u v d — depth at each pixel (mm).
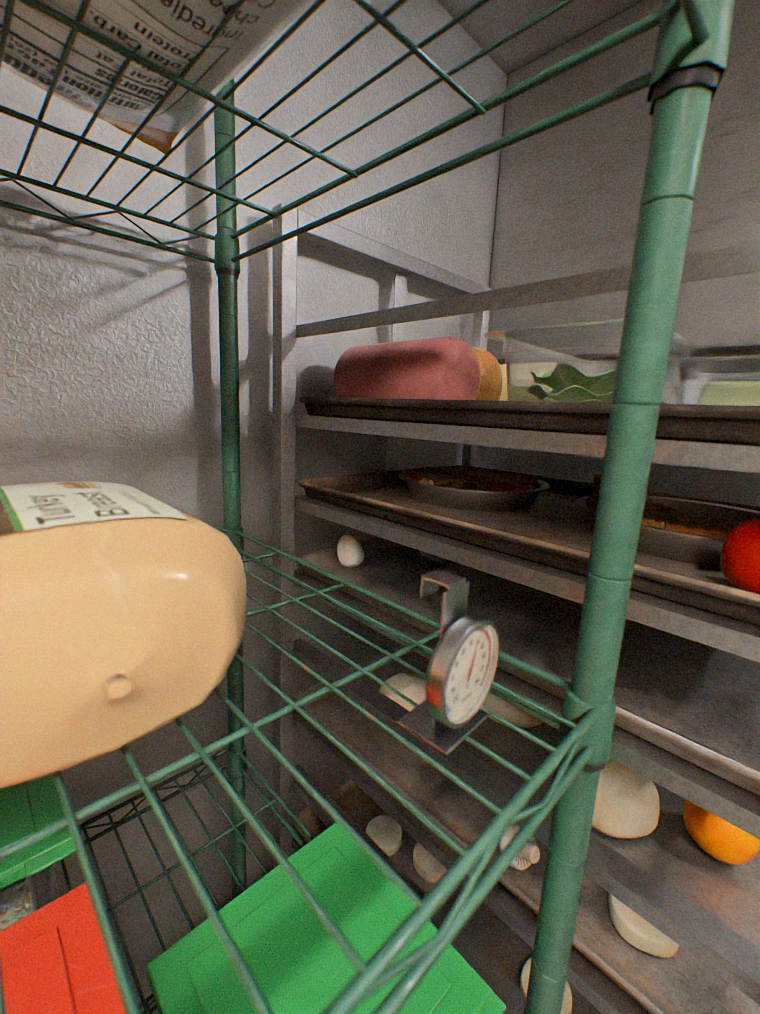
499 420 440
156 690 205
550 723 417
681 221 224
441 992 334
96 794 605
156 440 582
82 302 502
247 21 247
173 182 545
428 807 593
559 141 887
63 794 197
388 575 724
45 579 180
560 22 818
